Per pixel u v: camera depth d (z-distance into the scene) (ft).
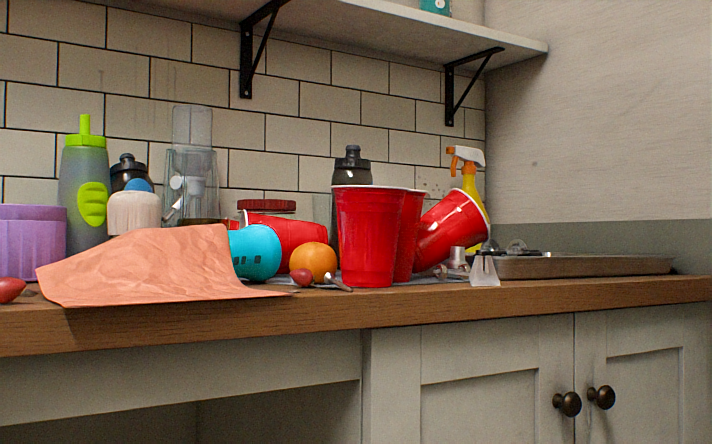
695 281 3.408
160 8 3.843
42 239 2.672
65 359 1.834
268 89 4.192
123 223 2.845
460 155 4.702
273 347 2.193
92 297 1.894
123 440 3.616
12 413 1.757
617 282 3.040
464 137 5.138
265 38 3.857
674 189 3.920
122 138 3.693
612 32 4.304
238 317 1.988
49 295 1.909
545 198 4.749
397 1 4.826
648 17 4.086
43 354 1.688
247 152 4.102
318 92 4.399
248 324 2.006
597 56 4.399
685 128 3.869
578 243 4.494
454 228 3.026
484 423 2.676
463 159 4.739
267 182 4.175
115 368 1.909
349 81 4.541
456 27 4.226
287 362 2.221
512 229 5.010
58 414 1.821
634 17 4.169
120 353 1.917
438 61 4.961
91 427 3.525
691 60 3.846
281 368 2.208
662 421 3.378
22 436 3.338
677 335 3.425
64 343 1.715
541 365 2.836
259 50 3.910
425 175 4.905
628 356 3.227
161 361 1.984
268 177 4.180
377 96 4.673
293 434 2.813
